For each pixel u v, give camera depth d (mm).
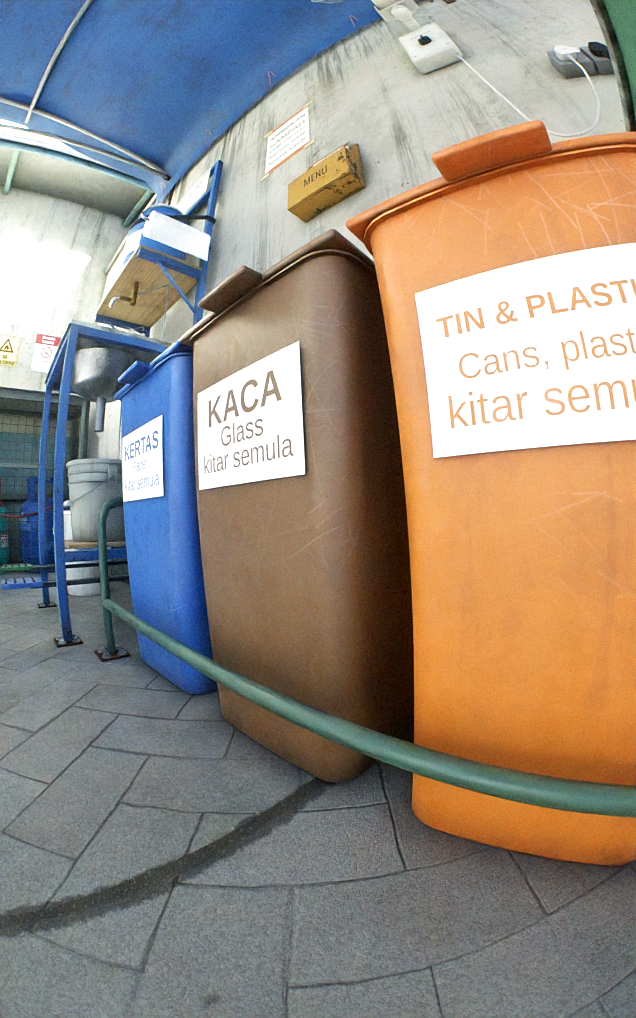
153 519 587
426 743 260
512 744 210
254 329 386
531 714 203
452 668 246
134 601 677
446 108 484
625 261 141
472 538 236
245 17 555
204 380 462
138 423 626
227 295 390
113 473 964
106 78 730
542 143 144
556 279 177
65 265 2034
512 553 217
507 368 209
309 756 353
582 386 177
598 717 170
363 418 334
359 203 671
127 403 669
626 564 166
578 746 176
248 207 971
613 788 125
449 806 240
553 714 192
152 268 989
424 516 262
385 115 595
